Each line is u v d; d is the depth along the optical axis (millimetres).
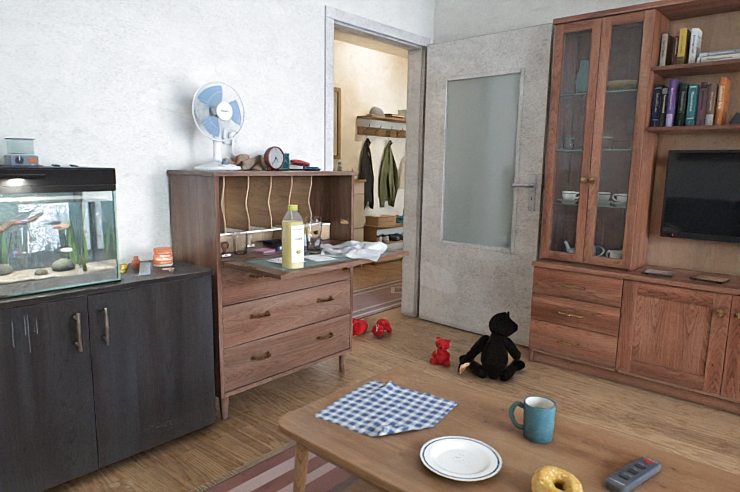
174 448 2181
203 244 2330
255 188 2736
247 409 2536
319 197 3023
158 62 2384
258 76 2791
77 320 1814
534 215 3334
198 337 2225
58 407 1840
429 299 3980
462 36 3732
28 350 1749
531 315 3164
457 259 3769
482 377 2929
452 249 3790
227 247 2458
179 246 2471
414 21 3707
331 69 3152
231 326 2369
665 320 2691
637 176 2772
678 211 2843
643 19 2677
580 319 2971
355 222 5931
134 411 2050
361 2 3297
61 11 2073
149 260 2415
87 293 1863
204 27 2531
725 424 2460
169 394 2154
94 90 2196
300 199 2923
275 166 2583
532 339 3176
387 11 3486
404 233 4097
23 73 2002
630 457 1294
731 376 2520
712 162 2718
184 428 2225
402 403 1567
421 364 3143
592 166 2918
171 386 2157
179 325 2152
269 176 2650
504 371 2896
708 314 2563
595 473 1224
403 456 1283
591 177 2902
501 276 3540
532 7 3381
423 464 1250
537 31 3200
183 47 2464
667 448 2241
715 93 2582
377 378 1749
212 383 2304
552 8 3299
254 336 2473
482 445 1303
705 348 2586
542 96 3220
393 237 6488
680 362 2666
